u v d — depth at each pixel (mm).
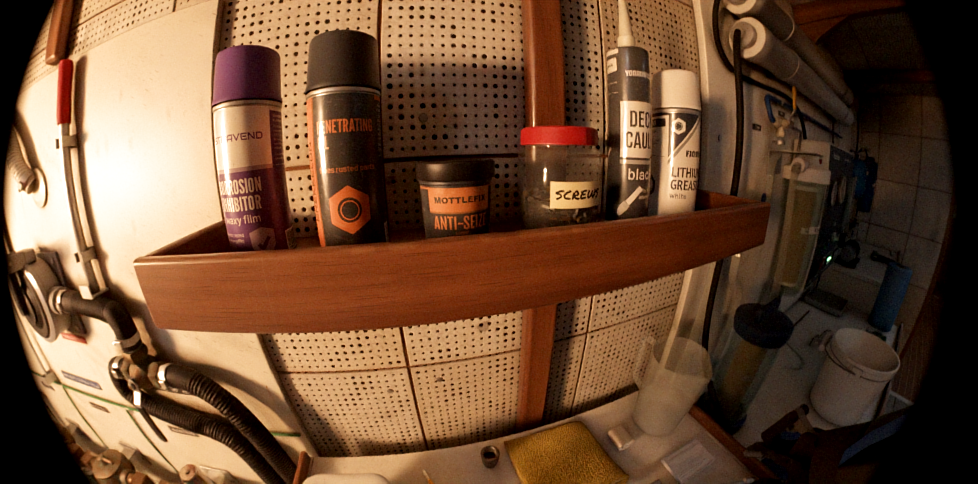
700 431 340
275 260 147
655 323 507
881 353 246
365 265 161
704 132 422
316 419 372
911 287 527
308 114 201
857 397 231
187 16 198
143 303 248
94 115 174
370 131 216
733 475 235
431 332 384
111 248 218
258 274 145
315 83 188
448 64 314
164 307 128
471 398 431
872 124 771
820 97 439
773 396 434
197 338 283
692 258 233
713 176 438
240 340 303
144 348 236
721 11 373
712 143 422
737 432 386
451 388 416
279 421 342
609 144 302
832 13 347
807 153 386
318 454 377
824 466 70
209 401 252
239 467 340
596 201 260
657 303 493
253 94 178
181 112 227
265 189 201
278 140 212
